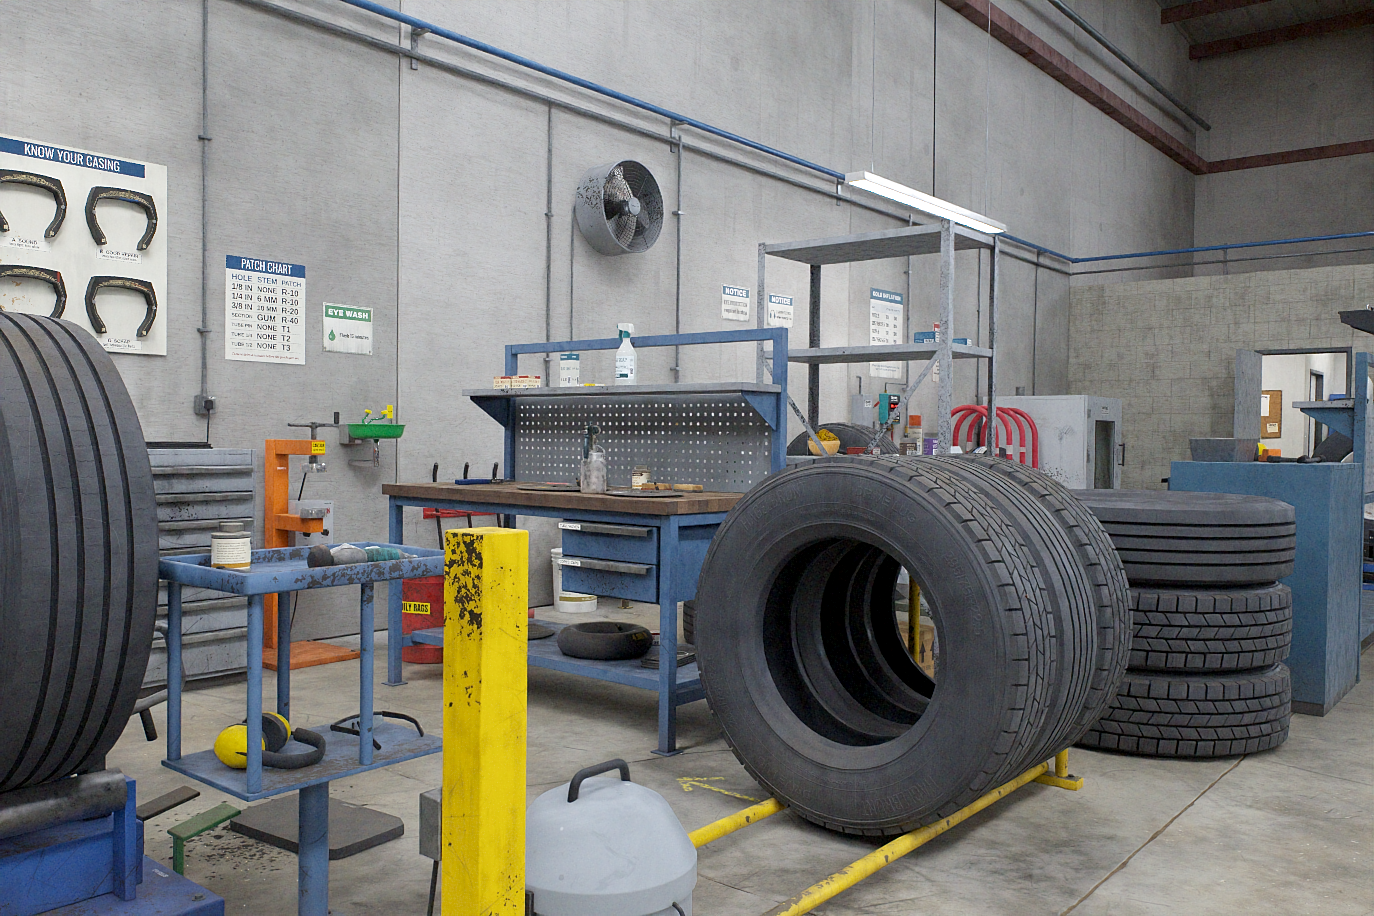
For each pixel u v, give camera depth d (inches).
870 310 390.69
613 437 188.90
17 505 76.33
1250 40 660.74
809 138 358.51
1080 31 540.98
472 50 251.15
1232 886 105.51
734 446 172.40
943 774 106.41
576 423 194.58
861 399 379.88
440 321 245.91
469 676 55.87
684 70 309.10
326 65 222.57
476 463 254.74
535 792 130.61
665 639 146.72
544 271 269.81
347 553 87.97
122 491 81.64
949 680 106.34
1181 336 504.52
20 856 89.48
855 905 100.11
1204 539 145.48
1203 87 696.12
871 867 103.38
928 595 108.32
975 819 123.26
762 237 339.64
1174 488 185.29
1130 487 519.44
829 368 370.97
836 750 115.85
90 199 186.13
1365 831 121.03
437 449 246.06
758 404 162.03
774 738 119.40
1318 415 201.01
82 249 186.84
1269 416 597.73
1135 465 517.92
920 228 164.50
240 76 208.60
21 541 76.09
